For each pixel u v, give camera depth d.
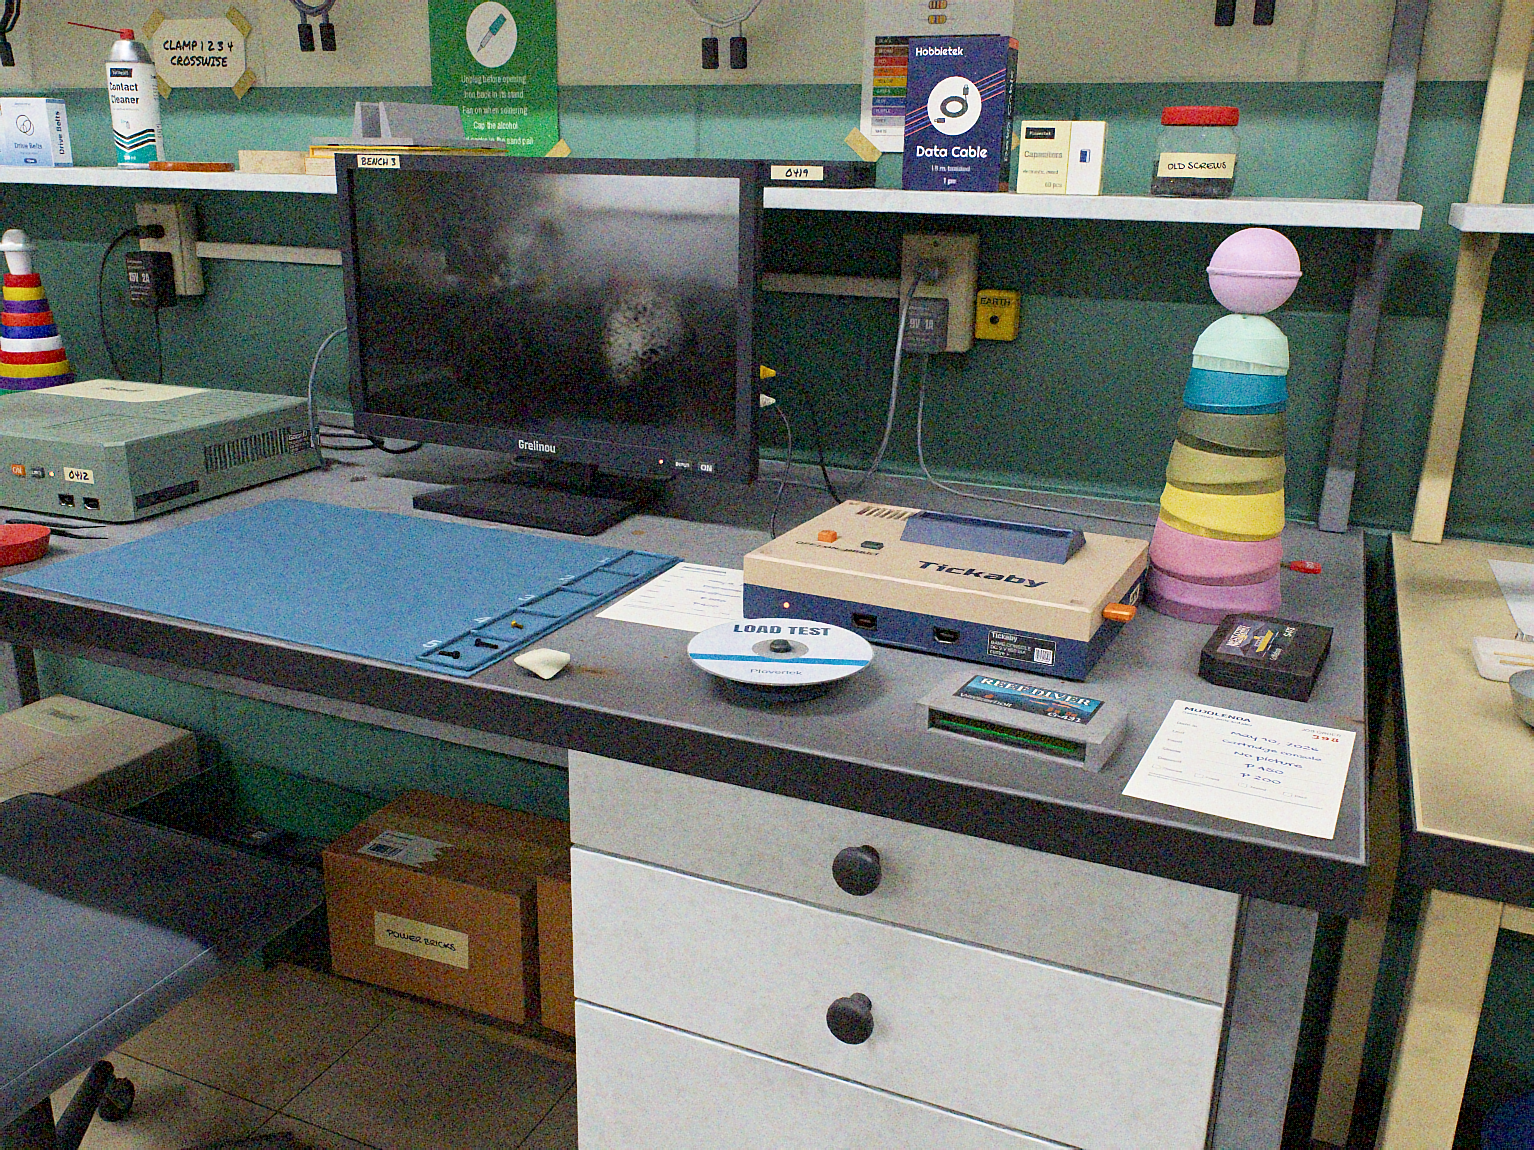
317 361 1.336
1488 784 0.728
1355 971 1.308
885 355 1.402
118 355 1.854
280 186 1.408
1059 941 0.751
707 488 1.356
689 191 1.116
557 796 1.744
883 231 1.366
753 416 1.146
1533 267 1.144
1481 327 1.172
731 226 1.107
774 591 0.944
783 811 0.803
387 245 1.268
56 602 0.979
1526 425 1.178
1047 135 1.125
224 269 1.734
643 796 0.843
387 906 1.553
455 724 0.903
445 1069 1.693
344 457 1.463
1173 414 1.298
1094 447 1.338
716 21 1.379
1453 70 1.129
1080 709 0.772
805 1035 0.842
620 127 1.454
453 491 1.273
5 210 1.867
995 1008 0.780
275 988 1.850
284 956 1.643
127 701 2.041
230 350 1.767
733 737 0.770
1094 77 1.246
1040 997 0.766
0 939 1.192
